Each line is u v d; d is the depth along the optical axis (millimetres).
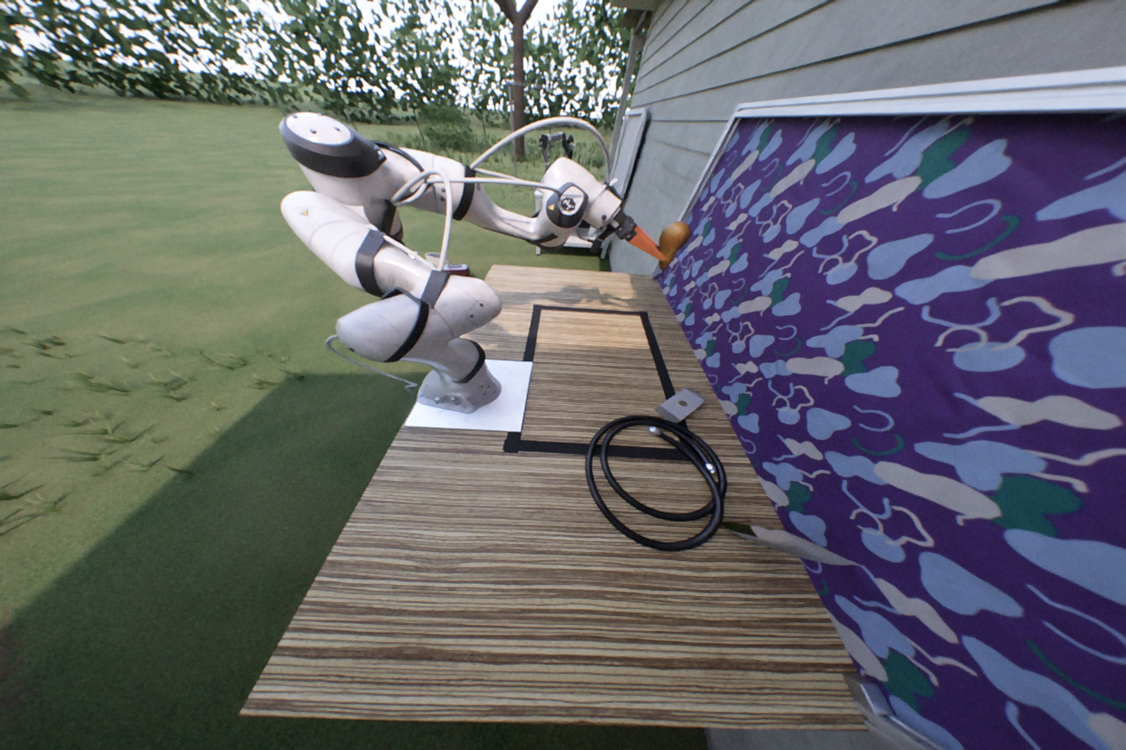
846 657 361
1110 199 218
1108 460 209
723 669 346
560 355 787
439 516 457
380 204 395
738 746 599
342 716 303
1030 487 241
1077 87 227
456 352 432
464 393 544
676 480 528
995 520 258
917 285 330
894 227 359
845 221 423
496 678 330
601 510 469
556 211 491
